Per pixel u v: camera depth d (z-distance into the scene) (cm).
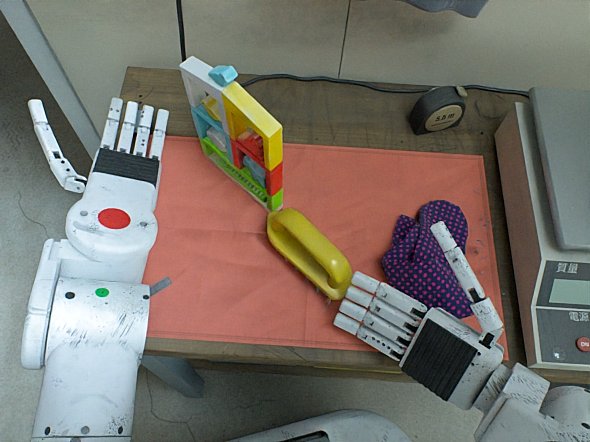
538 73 76.4
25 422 125.0
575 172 58.9
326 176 71.1
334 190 70.1
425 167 72.2
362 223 68.0
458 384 51.5
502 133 70.4
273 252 65.8
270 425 126.2
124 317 42.3
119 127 74.1
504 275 65.3
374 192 70.2
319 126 75.1
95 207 47.5
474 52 73.4
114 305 42.4
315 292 63.5
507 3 65.6
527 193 61.5
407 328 54.5
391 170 71.8
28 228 148.4
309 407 128.3
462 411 128.9
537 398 46.3
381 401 129.4
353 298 56.2
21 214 150.3
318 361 59.9
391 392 130.5
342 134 74.6
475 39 71.2
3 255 144.4
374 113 76.5
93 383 39.8
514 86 79.2
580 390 49.0
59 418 38.2
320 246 57.0
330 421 91.6
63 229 148.5
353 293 56.0
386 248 66.4
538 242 57.9
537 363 56.5
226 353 60.0
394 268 61.3
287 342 60.6
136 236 46.6
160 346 60.1
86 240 44.3
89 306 41.5
